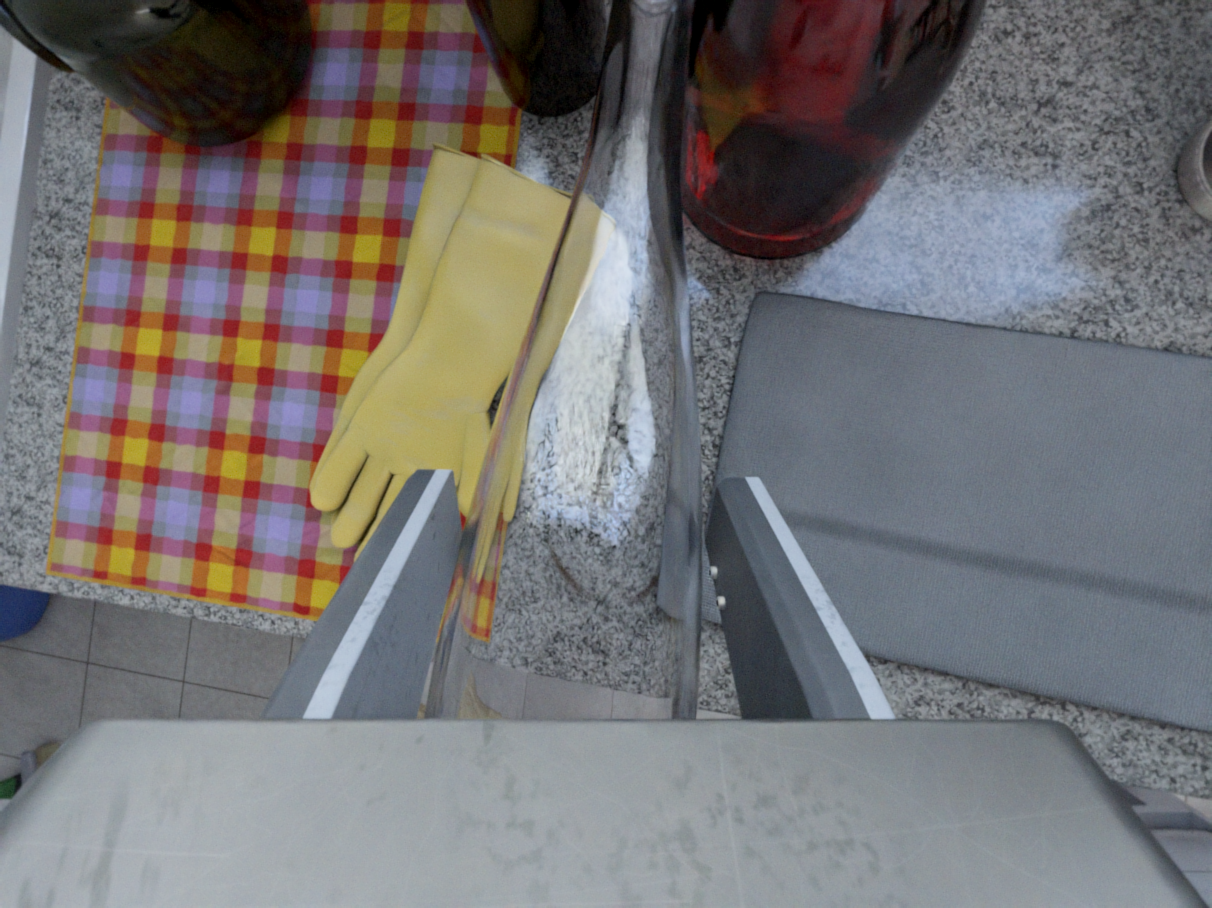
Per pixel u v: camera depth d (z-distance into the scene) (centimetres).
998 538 31.2
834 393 32.4
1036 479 31.0
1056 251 31.7
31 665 140.6
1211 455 29.7
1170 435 30.1
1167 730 30.4
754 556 8.6
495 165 34.2
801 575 8.0
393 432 34.7
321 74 37.7
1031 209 31.9
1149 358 30.5
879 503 32.0
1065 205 31.7
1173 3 31.2
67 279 39.9
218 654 134.1
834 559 32.2
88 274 39.6
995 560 31.2
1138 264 31.1
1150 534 30.1
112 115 39.7
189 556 38.1
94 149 39.9
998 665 30.8
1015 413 31.2
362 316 36.9
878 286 32.9
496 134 36.0
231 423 37.9
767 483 32.4
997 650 30.8
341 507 36.4
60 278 40.0
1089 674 30.2
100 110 39.9
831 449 32.4
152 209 39.1
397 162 36.8
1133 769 30.5
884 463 32.0
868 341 32.4
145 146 39.3
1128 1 31.5
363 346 36.8
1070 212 31.6
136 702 136.6
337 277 37.2
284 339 37.6
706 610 32.6
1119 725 30.7
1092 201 31.5
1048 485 30.9
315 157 37.6
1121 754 30.6
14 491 40.1
